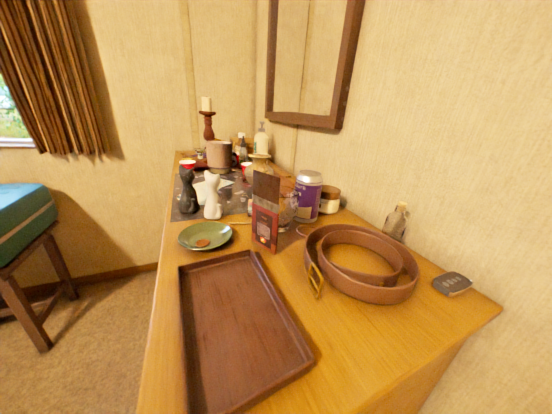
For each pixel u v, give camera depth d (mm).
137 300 1209
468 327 271
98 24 896
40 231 903
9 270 743
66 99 933
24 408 759
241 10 1086
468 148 337
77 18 865
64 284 1099
